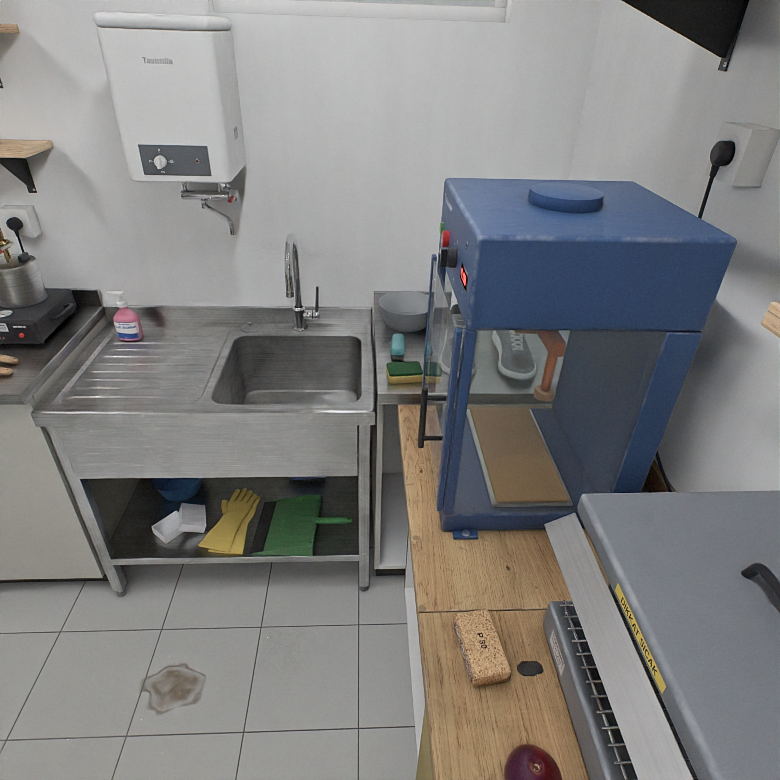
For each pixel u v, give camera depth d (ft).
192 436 4.967
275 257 5.907
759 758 1.544
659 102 3.877
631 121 4.278
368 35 4.822
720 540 2.211
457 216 2.972
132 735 5.064
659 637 1.849
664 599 1.974
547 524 2.493
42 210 5.527
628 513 2.326
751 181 2.879
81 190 5.436
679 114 3.634
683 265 2.590
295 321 6.092
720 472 3.223
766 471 2.857
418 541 3.485
